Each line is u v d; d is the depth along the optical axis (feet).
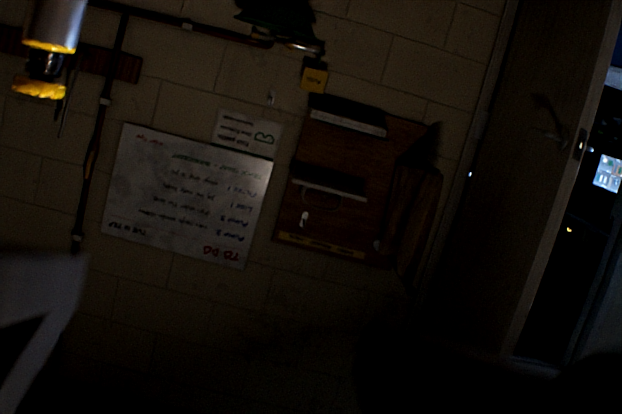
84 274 8.273
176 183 8.040
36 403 9.896
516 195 6.570
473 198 7.931
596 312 8.979
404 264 6.885
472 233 7.640
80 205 7.924
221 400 8.842
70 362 8.557
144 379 8.689
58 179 7.952
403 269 6.880
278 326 8.633
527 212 6.180
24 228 8.066
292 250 8.396
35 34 1.331
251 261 8.392
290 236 8.287
